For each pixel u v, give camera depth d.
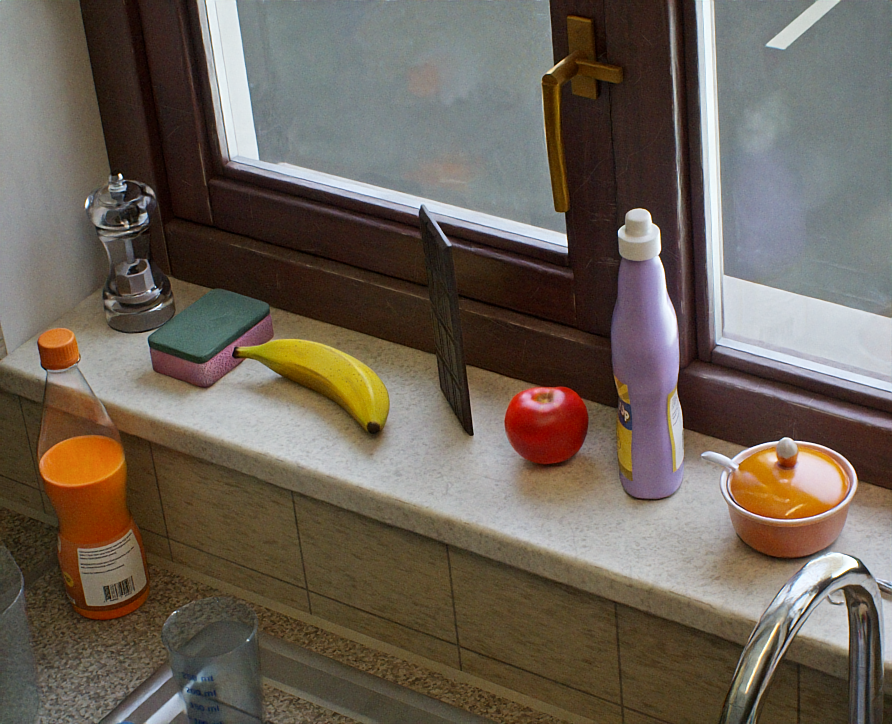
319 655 1.924
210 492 1.961
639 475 1.765
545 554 1.743
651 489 1.771
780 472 1.691
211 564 2.012
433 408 1.910
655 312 1.703
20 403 2.056
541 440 1.794
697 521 1.753
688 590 1.686
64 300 2.090
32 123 2.000
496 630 1.838
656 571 1.708
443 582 1.845
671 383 1.729
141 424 1.949
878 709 1.520
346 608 1.934
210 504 1.970
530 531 1.761
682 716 1.763
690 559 1.716
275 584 1.973
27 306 2.051
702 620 1.681
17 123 1.984
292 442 1.887
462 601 1.844
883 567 1.687
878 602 1.467
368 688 1.886
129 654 1.952
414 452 1.861
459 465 1.840
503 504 1.793
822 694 1.666
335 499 1.851
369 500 1.828
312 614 1.965
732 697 1.344
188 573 2.033
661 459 1.756
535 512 1.781
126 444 1.996
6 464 2.117
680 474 1.782
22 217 2.018
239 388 1.961
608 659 1.779
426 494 1.812
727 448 1.827
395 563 1.868
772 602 1.371
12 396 2.058
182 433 1.923
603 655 1.780
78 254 2.091
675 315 1.740
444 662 1.895
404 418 1.902
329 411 1.920
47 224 2.047
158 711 1.885
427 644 1.896
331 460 1.862
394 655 1.921
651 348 1.706
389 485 1.826
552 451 1.800
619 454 1.775
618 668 1.778
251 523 1.950
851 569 1.415
